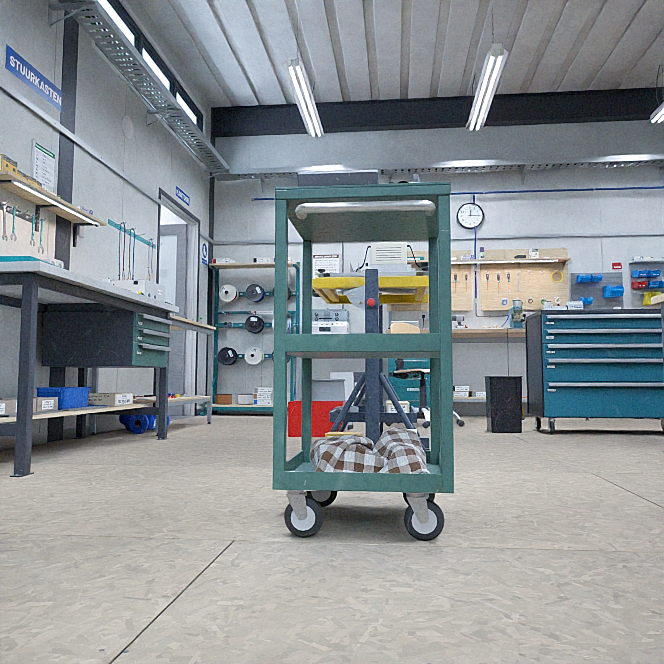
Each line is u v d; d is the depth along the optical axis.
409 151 7.015
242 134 7.163
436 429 1.889
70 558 1.332
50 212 3.795
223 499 1.988
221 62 6.126
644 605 1.060
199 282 6.658
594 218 6.737
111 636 0.929
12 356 3.410
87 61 4.265
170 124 5.577
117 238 4.705
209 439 3.964
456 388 6.444
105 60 4.516
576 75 6.376
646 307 6.600
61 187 3.915
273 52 5.995
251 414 6.784
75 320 3.534
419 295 3.172
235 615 1.012
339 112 7.039
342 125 7.022
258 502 1.940
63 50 3.952
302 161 7.137
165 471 2.588
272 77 6.429
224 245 7.149
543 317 4.372
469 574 1.227
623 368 4.286
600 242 6.708
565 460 2.962
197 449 3.400
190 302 6.548
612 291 6.425
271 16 5.348
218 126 7.177
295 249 7.057
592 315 4.305
